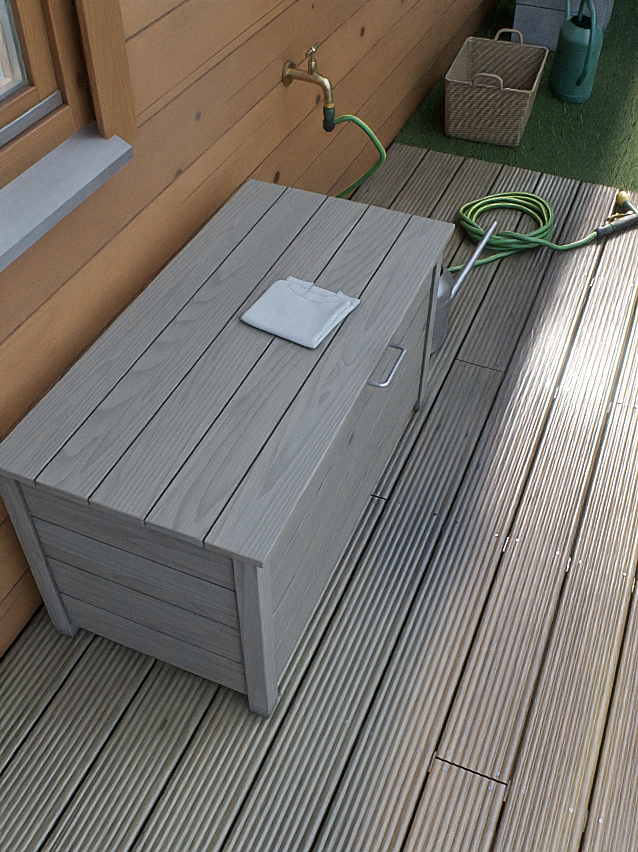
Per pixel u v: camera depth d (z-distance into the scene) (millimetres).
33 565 1667
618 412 2339
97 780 1623
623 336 2569
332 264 1852
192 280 1808
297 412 1532
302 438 1487
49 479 1416
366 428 1824
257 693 1653
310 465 1443
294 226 1956
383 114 3215
